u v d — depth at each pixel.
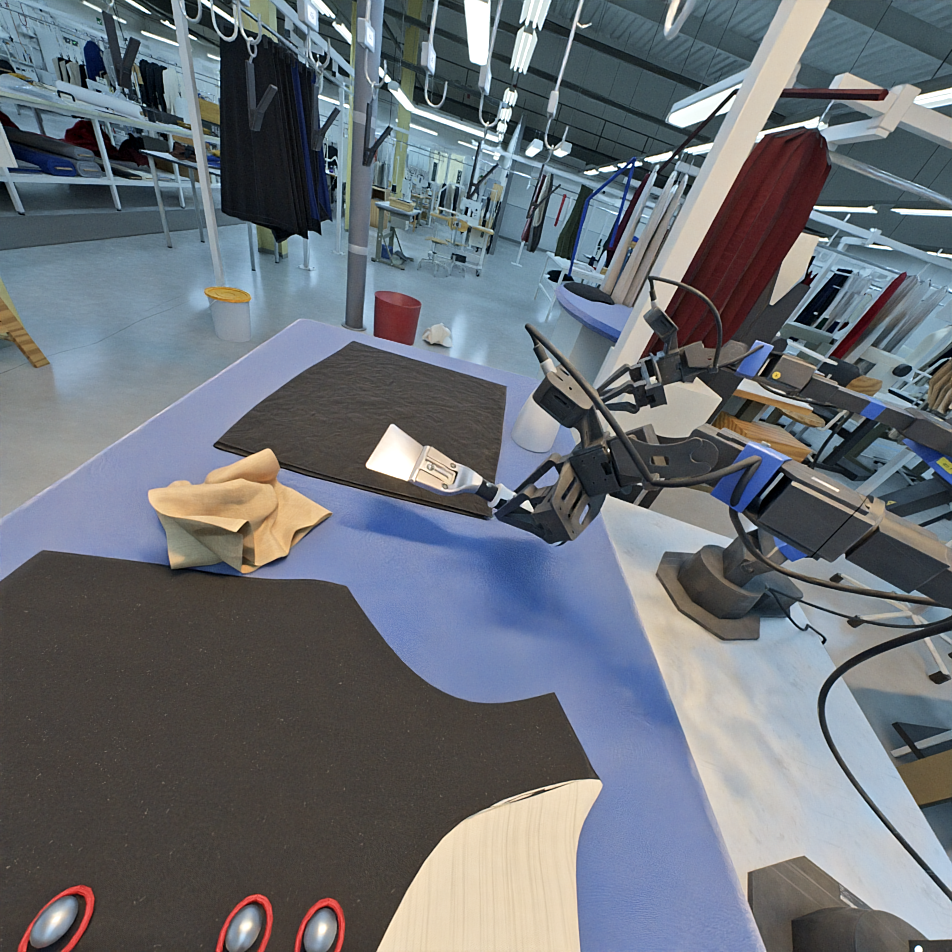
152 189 5.916
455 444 0.628
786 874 0.421
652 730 0.349
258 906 0.211
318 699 0.296
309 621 0.343
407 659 0.342
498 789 0.281
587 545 0.530
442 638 0.367
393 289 4.904
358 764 0.271
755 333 1.665
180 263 3.614
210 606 0.331
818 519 0.226
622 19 11.756
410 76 8.743
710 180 0.673
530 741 0.312
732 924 0.259
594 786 0.300
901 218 10.479
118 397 1.876
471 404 0.763
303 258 4.543
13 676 0.260
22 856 0.203
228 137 2.580
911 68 9.763
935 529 3.253
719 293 1.437
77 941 0.188
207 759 0.253
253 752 0.261
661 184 14.607
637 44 12.787
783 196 1.246
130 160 5.202
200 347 2.467
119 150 5.166
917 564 0.218
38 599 0.301
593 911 0.246
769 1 9.055
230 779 0.248
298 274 4.334
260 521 0.378
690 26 10.474
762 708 0.590
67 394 1.799
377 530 0.453
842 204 7.390
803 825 0.473
